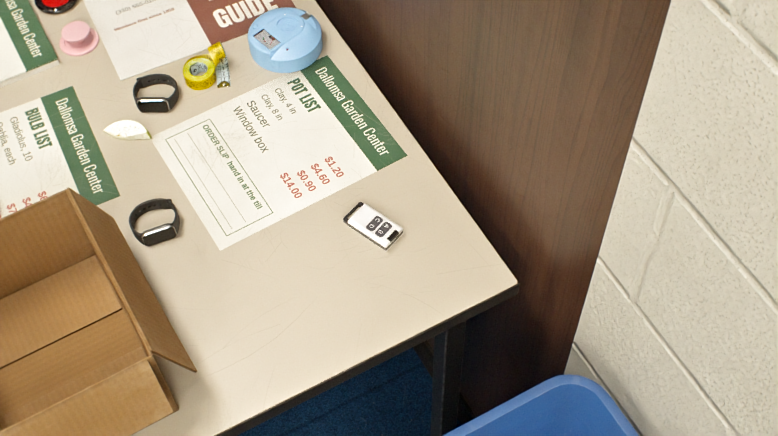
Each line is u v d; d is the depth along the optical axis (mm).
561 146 1059
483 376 1681
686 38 783
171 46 1476
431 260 1269
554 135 1063
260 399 1169
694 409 1037
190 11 1514
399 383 1981
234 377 1185
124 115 1407
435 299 1238
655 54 831
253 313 1231
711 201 848
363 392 1972
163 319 1144
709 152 820
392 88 1476
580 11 909
